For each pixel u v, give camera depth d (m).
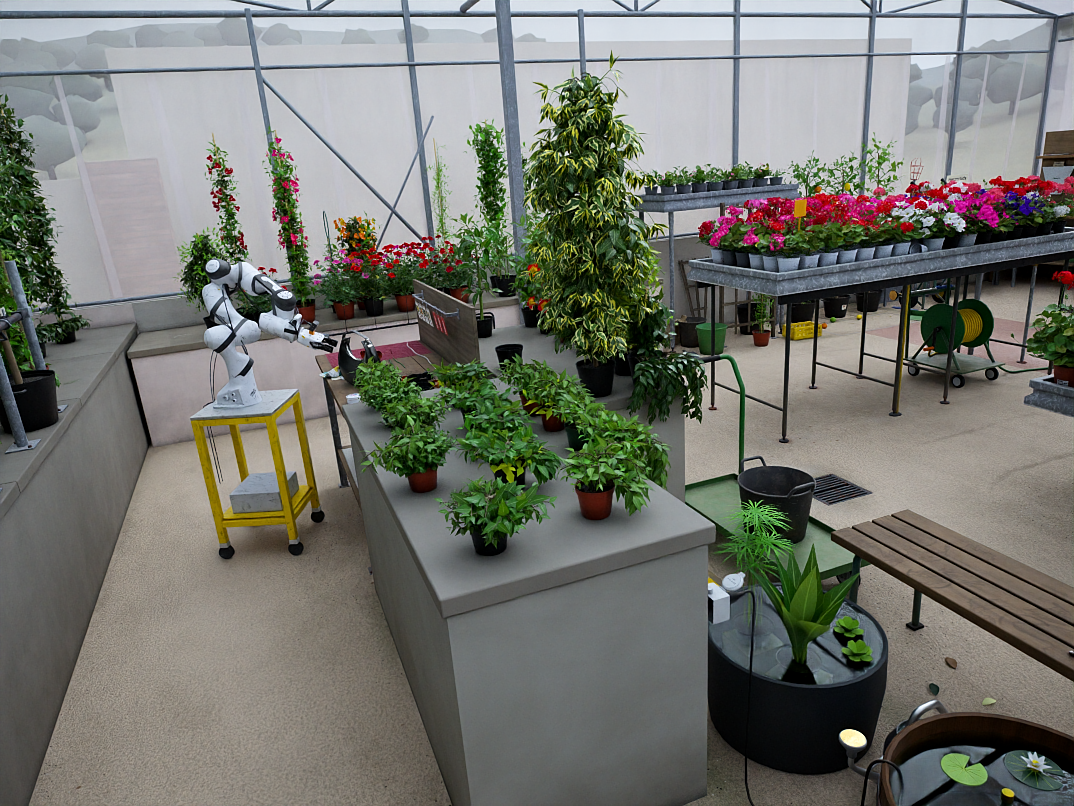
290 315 3.385
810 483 2.902
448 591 1.574
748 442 4.553
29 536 2.628
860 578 2.899
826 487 3.871
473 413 2.273
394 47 5.961
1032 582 2.164
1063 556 3.076
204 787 2.213
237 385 3.435
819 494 3.800
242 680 2.687
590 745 1.838
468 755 1.703
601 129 2.704
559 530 1.803
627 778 1.919
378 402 2.555
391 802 2.110
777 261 4.286
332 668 2.717
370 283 5.725
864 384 5.491
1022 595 2.106
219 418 3.346
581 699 1.785
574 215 2.612
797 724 2.022
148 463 4.971
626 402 3.000
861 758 2.139
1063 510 3.450
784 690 2.004
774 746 2.084
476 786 1.737
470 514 1.624
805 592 1.990
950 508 3.550
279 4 5.581
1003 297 8.087
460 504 1.658
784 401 4.438
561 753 1.809
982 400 4.972
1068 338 3.115
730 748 2.212
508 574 1.623
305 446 3.758
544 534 1.789
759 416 4.989
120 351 4.861
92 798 2.201
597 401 2.962
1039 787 1.629
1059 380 3.216
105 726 2.501
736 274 4.445
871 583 2.992
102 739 2.442
